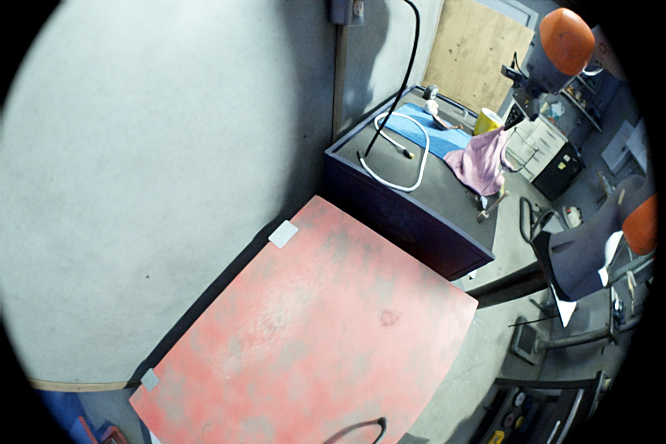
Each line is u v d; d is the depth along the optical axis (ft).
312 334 1.079
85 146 0.303
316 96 1.161
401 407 0.794
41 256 0.206
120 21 0.173
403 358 0.976
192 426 0.640
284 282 1.250
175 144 0.623
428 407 2.474
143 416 0.561
